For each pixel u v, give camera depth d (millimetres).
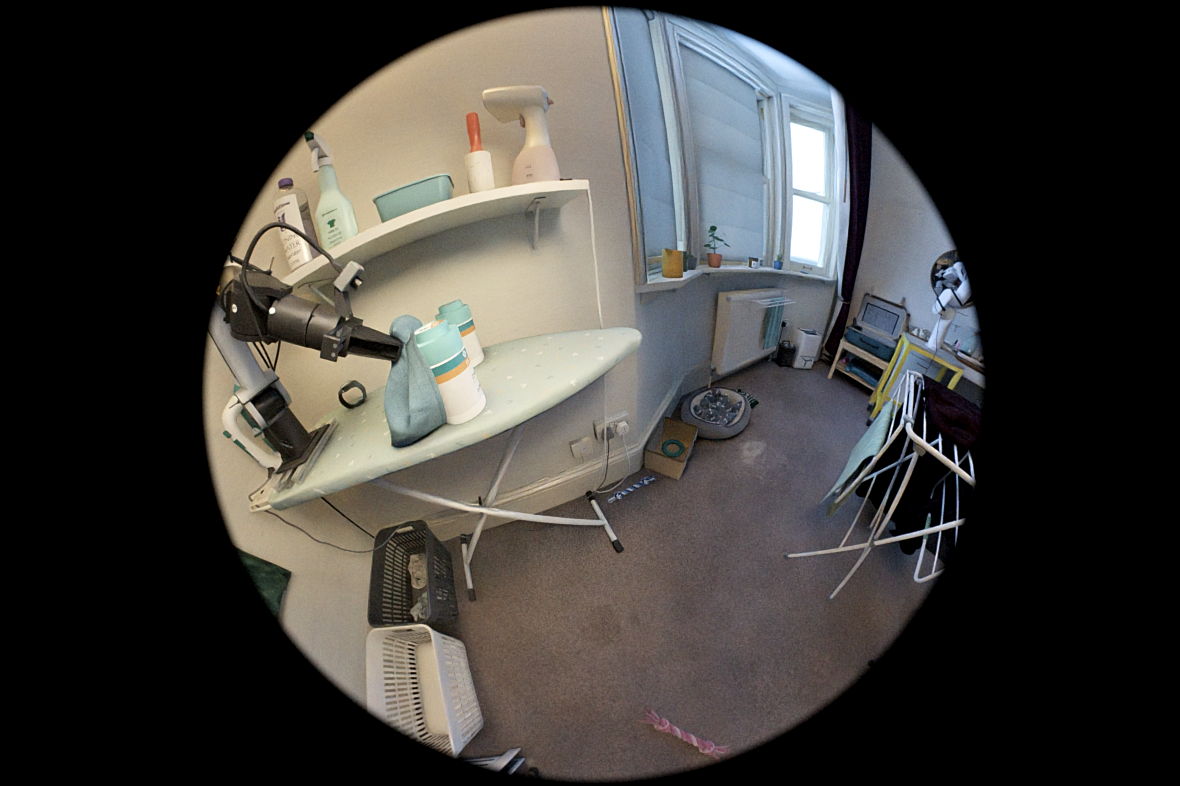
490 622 618
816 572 559
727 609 580
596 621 634
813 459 1027
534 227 457
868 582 404
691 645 500
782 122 727
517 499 968
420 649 457
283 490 198
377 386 517
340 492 578
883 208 722
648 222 736
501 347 563
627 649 529
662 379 1224
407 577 727
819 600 461
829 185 958
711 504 989
